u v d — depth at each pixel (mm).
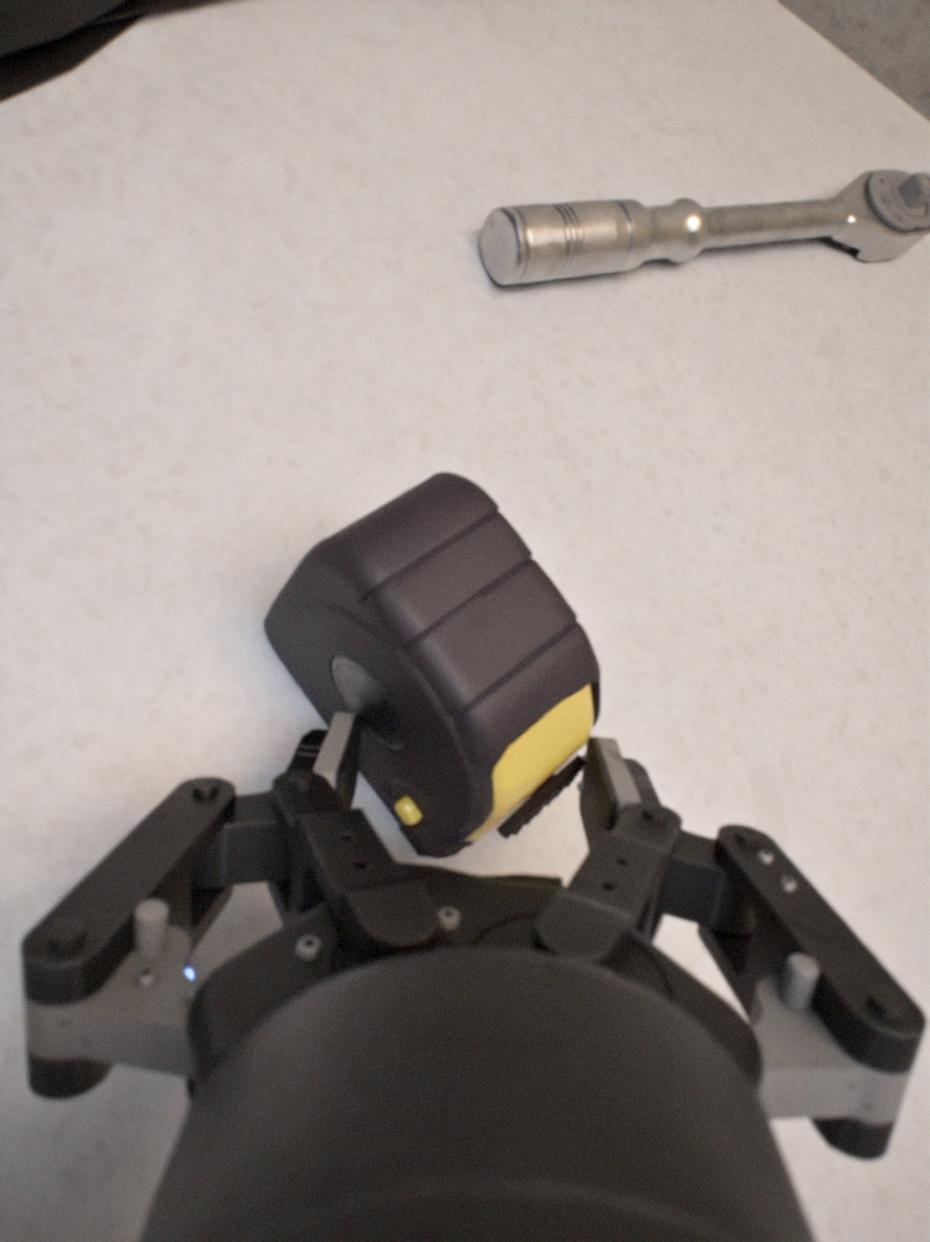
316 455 278
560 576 303
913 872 328
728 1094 90
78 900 135
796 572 348
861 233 405
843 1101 130
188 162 290
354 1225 66
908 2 529
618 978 96
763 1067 124
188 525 255
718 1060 94
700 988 133
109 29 290
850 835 321
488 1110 75
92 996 126
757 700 322
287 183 304
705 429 351
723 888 174
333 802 173
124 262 271
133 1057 125
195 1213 76
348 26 336
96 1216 201
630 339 348
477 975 91
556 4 389
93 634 236
